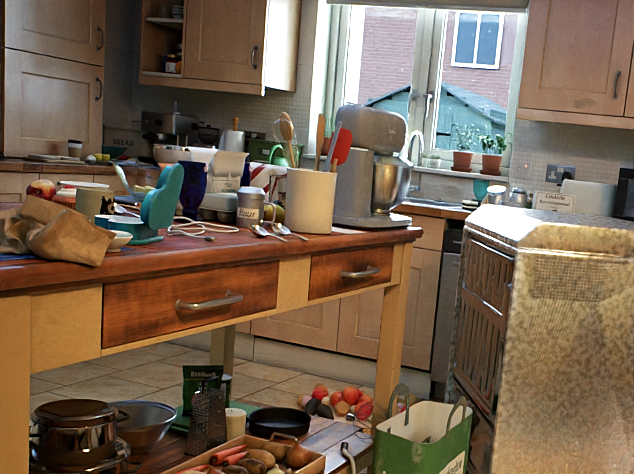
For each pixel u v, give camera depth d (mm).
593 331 2627
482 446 2802
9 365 1228
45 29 3836
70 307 1330
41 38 3815
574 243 2566
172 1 4575
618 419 2712
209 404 2423
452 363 3324
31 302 1254
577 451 2700
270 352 4127
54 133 3980
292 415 2751
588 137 3988
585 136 3993
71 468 1749
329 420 2799
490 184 4195
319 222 2070
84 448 1781
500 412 2607
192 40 4304
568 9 3623
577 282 2580
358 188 2319
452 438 2460
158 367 3884
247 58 4213
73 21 3979
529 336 2578
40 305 1272
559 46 3658
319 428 2709
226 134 4419
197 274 1623
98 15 4109
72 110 4061
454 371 3244
